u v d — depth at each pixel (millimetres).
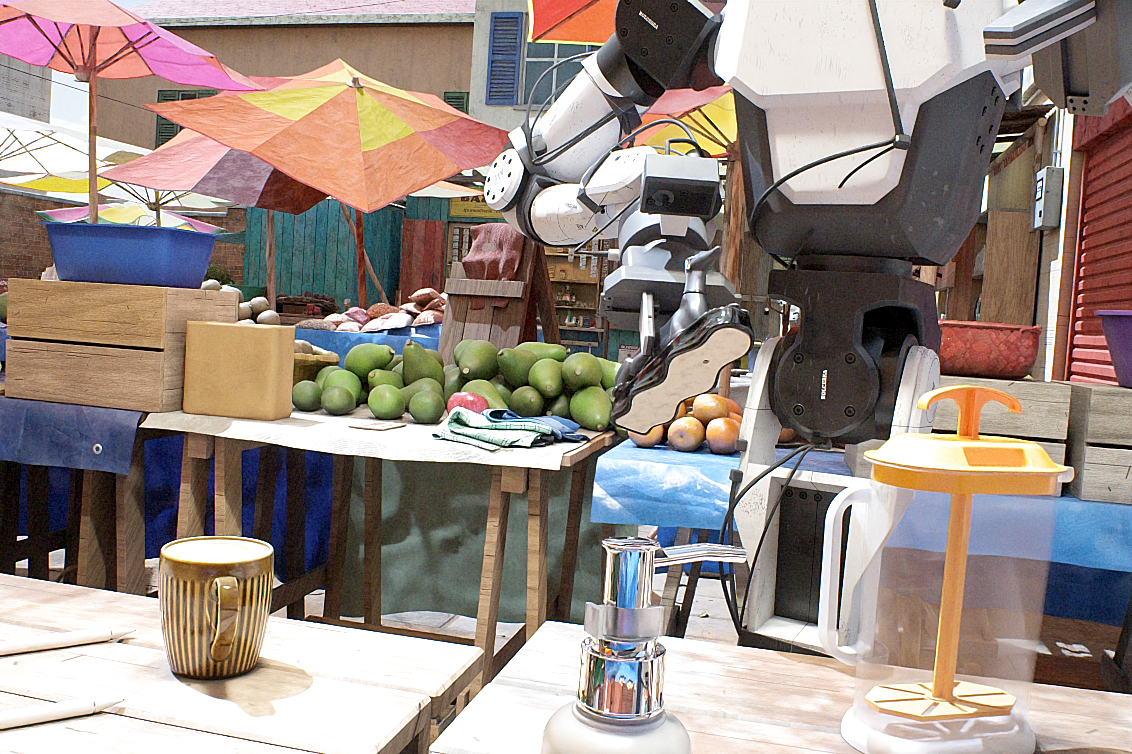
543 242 1264
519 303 3773
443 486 2943
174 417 2109
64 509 3355
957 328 1815
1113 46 528
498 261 3847
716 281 891
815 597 1013
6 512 3196
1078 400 1800
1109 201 5056
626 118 1152
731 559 341
